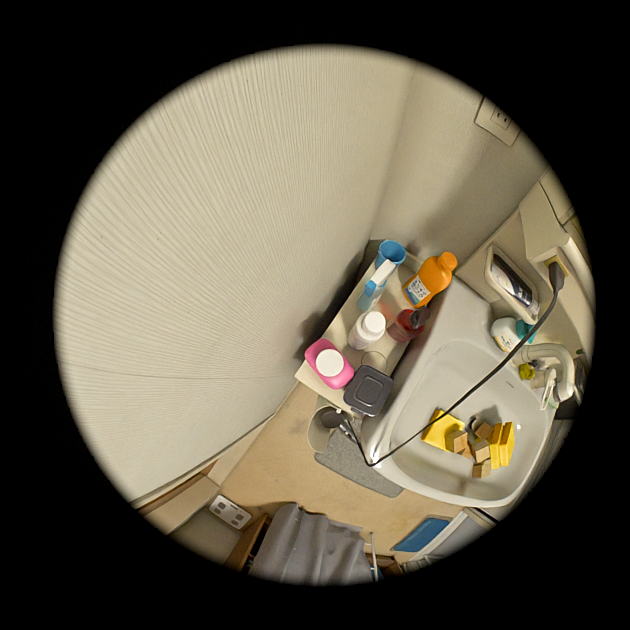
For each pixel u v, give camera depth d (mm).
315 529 678
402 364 456
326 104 93
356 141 165
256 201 121
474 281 401
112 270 53
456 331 394
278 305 271
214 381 214
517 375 355
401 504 856
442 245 414
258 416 643
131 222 52
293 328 407
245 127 69
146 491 122
